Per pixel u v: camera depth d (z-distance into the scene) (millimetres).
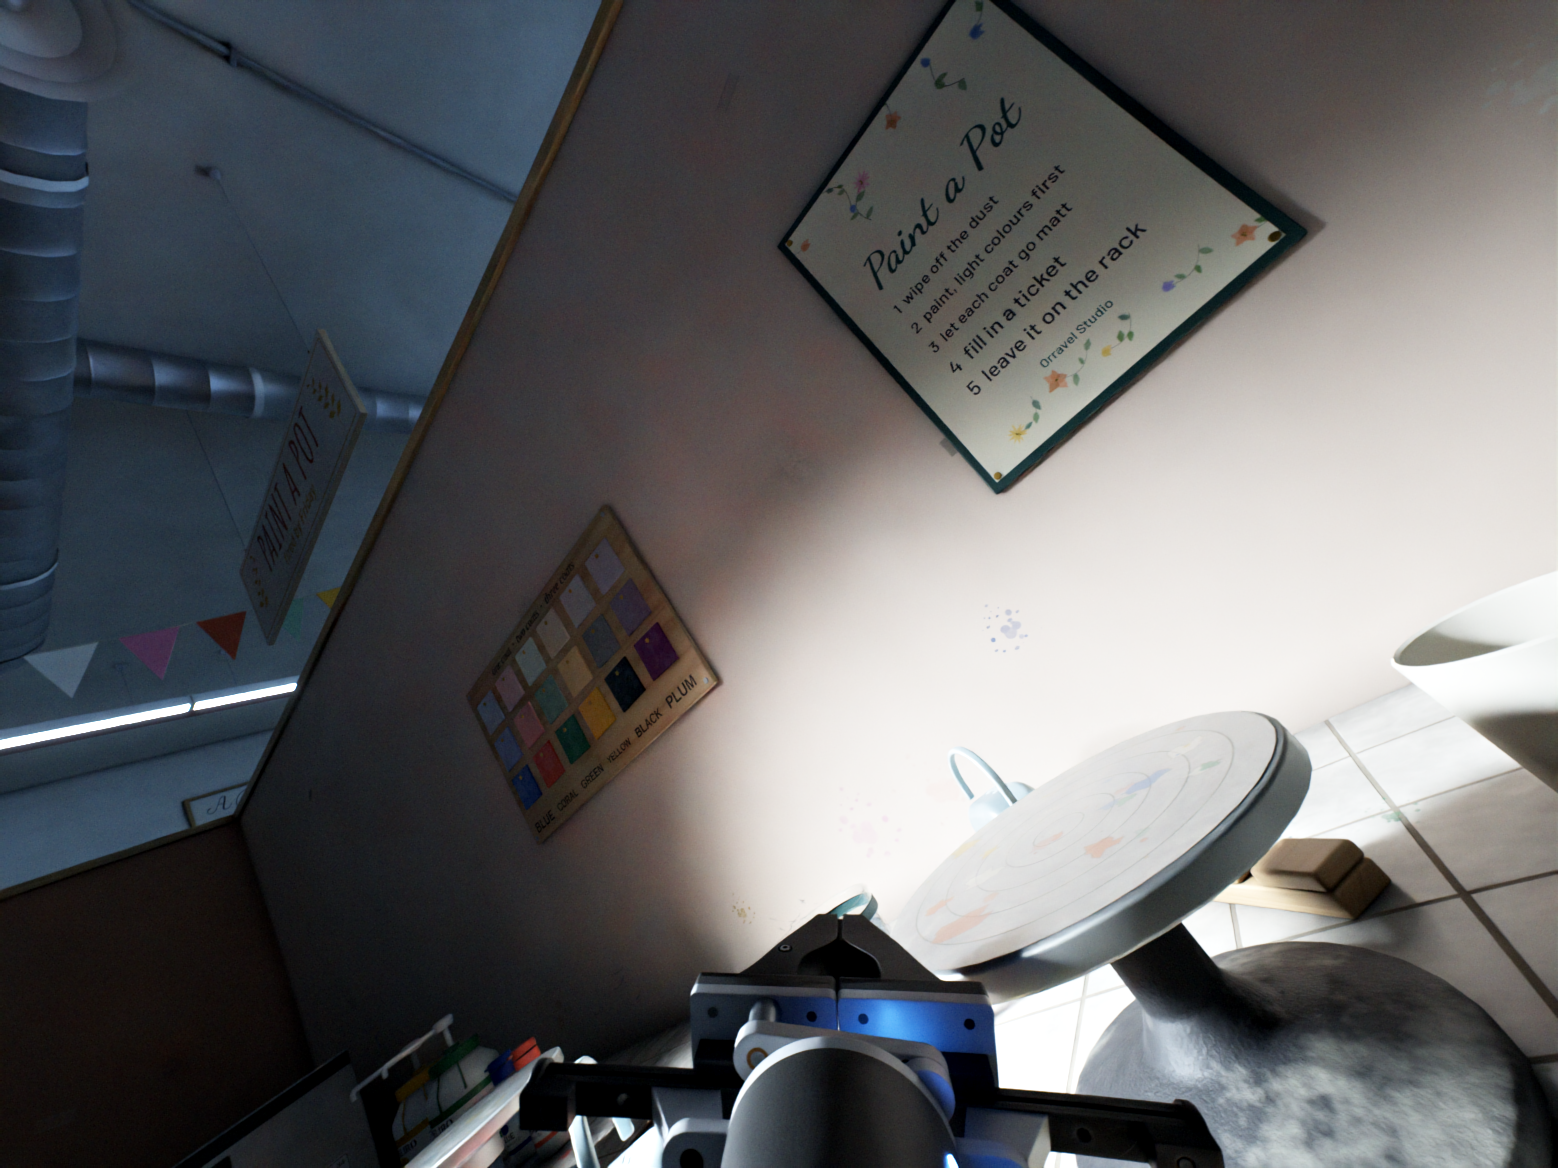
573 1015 1229
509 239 1107
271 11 1821
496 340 1175
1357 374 515
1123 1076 285
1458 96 479
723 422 887
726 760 941
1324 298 522
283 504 1965
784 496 840
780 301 816
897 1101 135
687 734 983
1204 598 584
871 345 740
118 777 4104
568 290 1048
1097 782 327
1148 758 310
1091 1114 155
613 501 1031
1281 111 529
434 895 1519
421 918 1568
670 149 897
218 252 2181
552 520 1127
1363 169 506
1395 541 511
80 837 3848
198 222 2092
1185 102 563
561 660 1130
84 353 2070
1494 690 296
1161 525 598
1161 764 291
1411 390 500
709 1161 150
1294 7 522
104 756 3984
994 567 691
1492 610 348
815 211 765
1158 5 569
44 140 1534
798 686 855
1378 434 511
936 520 724
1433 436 496
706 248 876
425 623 1425
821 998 173
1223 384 562
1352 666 532
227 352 2446
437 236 2525
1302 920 344
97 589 2987
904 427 736
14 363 1819
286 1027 2087
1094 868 235
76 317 1882
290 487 1921
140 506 2764
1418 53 488
